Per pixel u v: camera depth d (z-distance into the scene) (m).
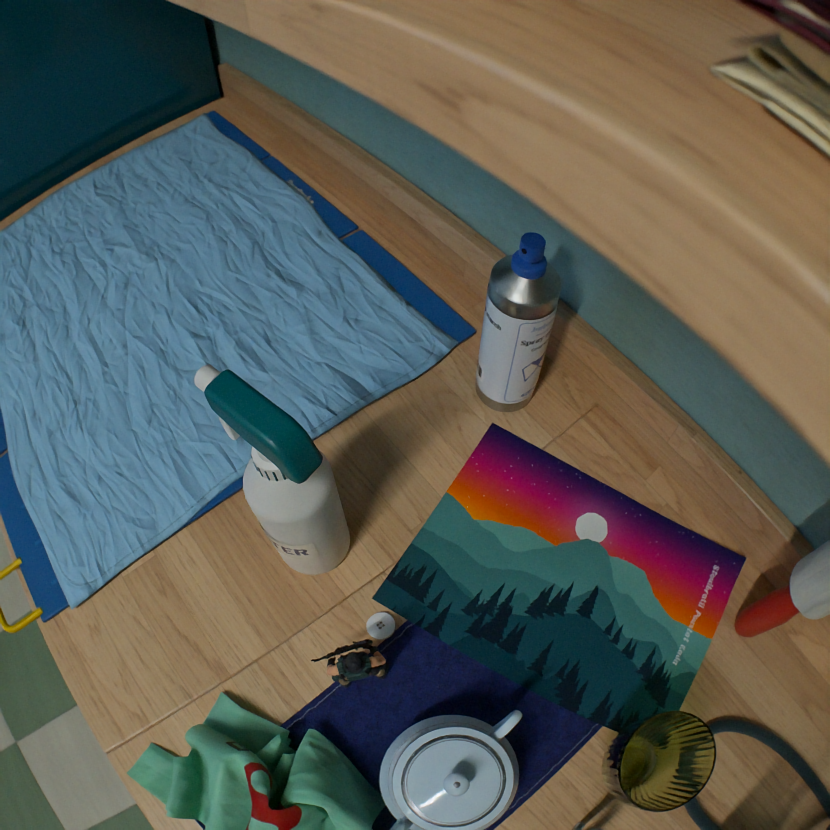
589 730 0.443
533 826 0.403
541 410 0.613
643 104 0.086
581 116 0.085
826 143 0.080
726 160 0.078
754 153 0.080
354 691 0.472
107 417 0.614
